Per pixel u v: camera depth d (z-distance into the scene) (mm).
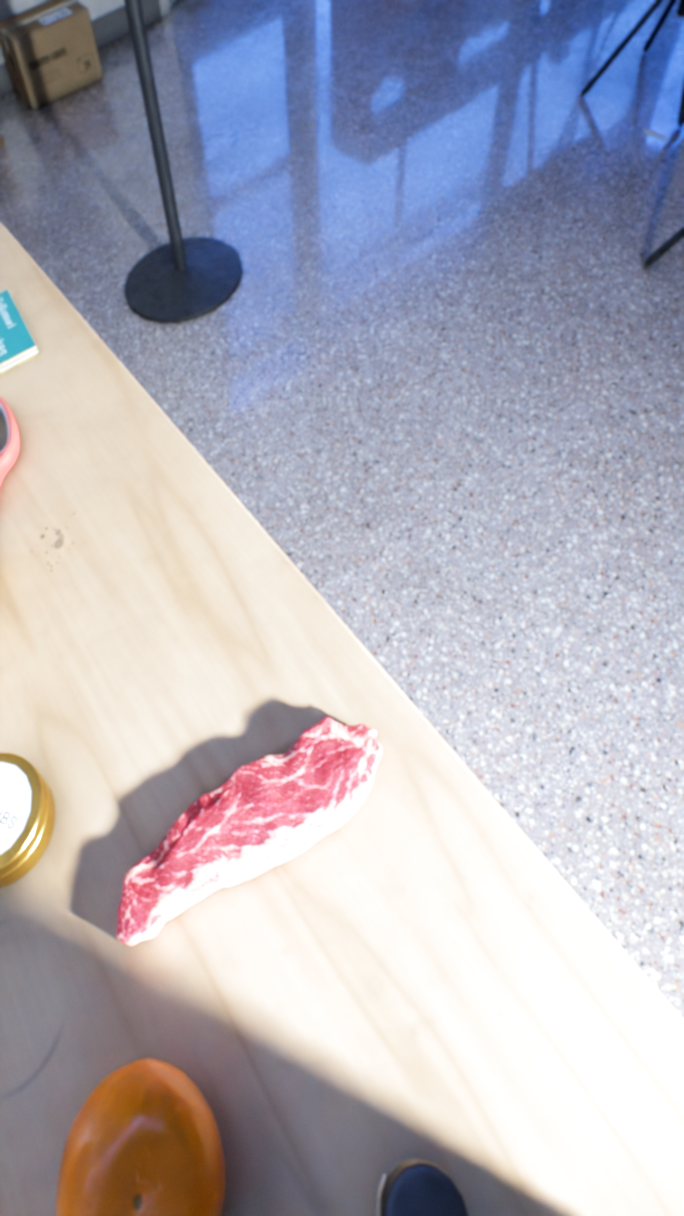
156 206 2403
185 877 278
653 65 2392
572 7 2749
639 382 1596
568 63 2498
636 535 1374
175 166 2543
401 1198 190
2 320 529
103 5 3253
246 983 263
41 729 337
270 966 265
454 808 286
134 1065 217
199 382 1846
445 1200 188
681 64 2365
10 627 374
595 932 254
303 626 345
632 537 1373
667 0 2649
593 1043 236
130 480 421
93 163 2664
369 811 291
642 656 1235
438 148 2315
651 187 2004
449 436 1598
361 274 1996
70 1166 198
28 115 3022
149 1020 261
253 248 2160
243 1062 249
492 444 1564
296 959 265
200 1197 195
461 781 291
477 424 1604
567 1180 218
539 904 262
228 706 328
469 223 2050
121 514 407
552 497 1457
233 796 293
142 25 1628
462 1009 247
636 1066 231
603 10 2690
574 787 1131
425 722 308
